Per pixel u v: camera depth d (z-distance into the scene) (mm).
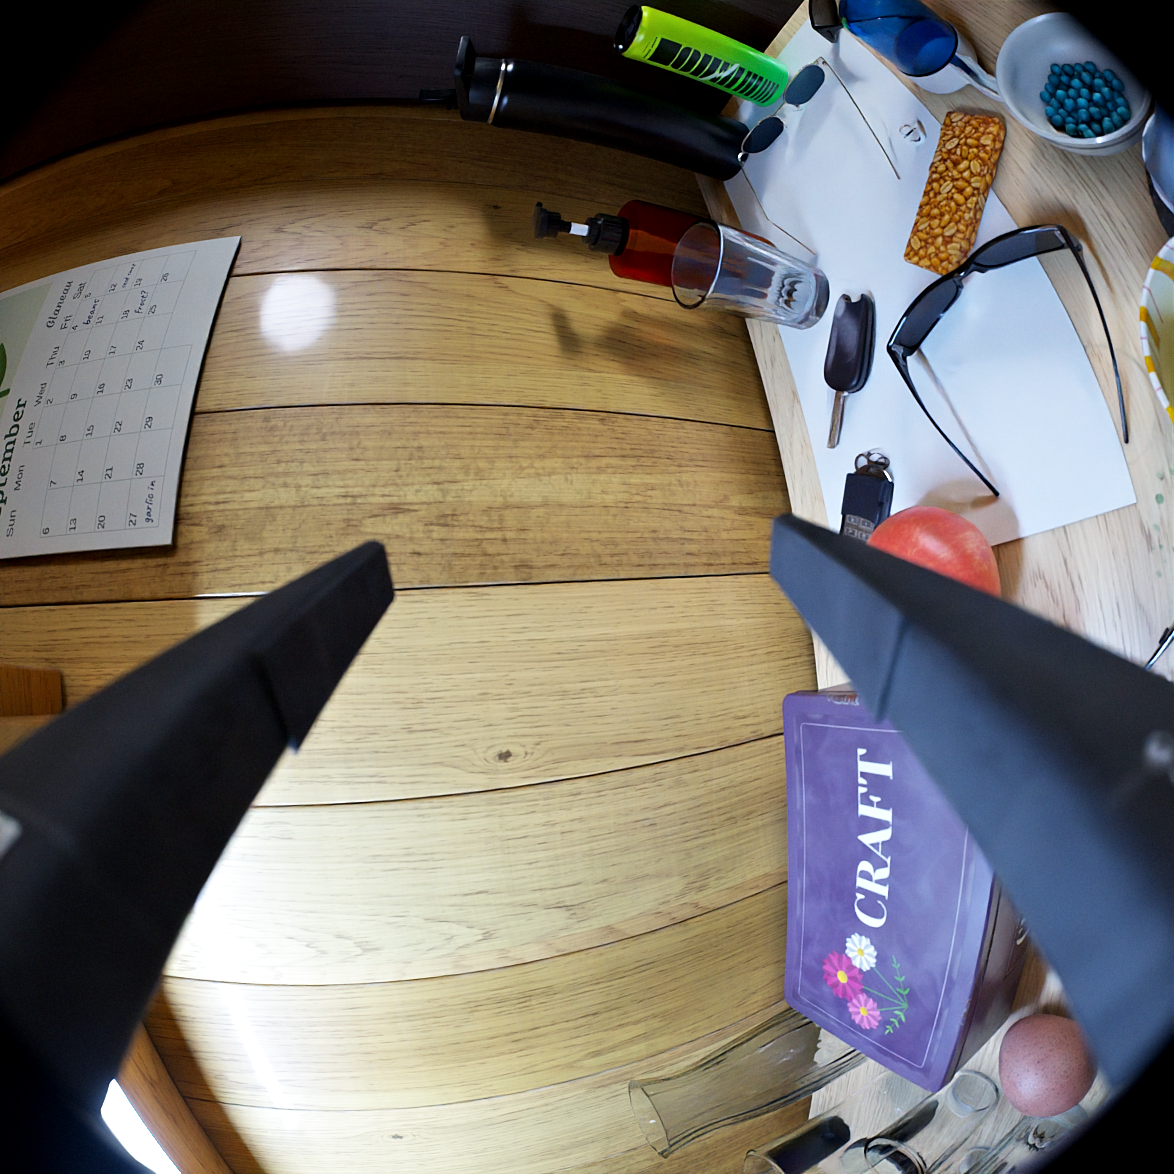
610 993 304
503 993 280
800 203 329
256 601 70
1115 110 72
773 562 101
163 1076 154
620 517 378
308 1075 213
